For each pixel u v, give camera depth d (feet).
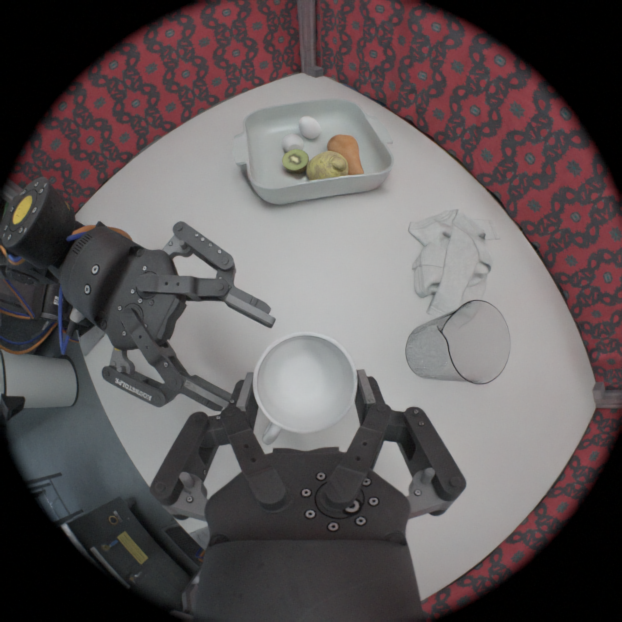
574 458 1.003
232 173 1.621
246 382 0.505
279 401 0.586
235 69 1.588
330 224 1.500
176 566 2.469
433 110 1.438
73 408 3.659
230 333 1.374
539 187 1.080
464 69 0.881
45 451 3.331
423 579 0.937
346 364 0.539
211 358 1.347
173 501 0.246
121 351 0.501
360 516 0.233
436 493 0.261
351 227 1.492
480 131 1.238
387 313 1.376
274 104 1.821
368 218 1.505
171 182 1.640
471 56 0.734
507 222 1.502
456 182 1.577
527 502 1.016
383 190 1.553
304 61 1.808
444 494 0.244
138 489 3.322
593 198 0.696
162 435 1.250
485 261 1.335
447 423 1.230
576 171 0.718
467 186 1.570
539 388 1.227
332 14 1.086
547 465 1.073
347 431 1.248
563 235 1.129
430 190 1.555
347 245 1.467
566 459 1.051
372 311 1.380
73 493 3.119
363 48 1.312
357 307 1.387
